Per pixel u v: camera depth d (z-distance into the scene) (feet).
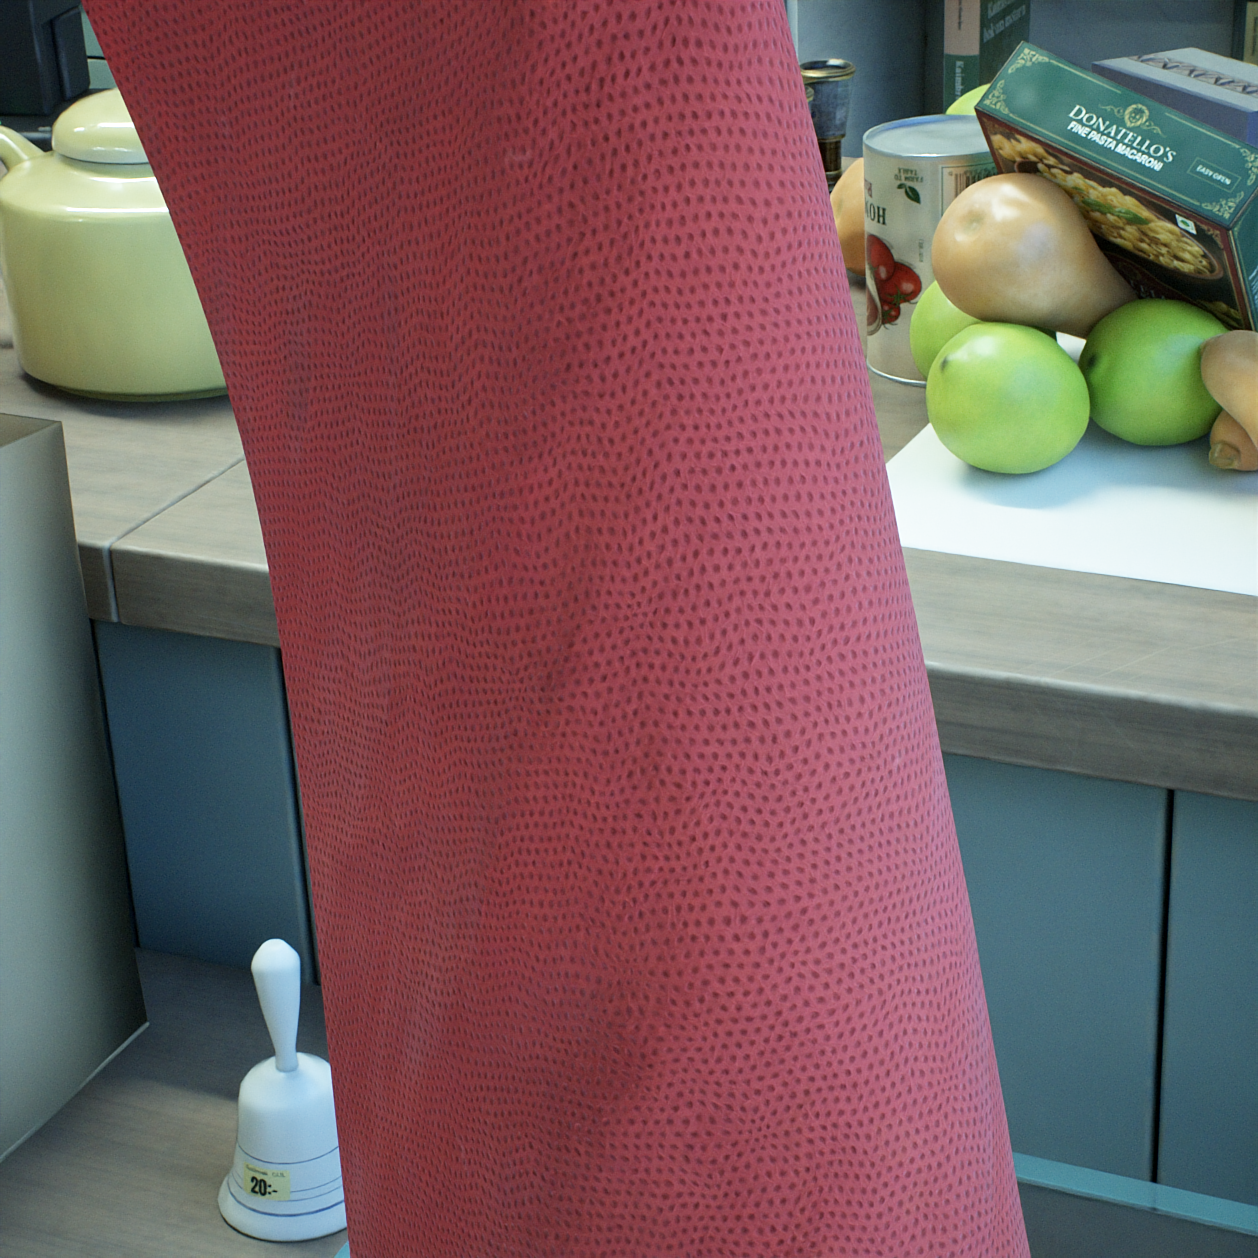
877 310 4.180
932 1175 1.087
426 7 1.024
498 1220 1.155
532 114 0.992
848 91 5.109
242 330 1.199
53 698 3.652
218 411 4.198
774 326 0.989
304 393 1.173
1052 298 3.720
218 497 3.854
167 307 4.147
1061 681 3.181
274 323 1.175
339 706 1.213
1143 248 3.776
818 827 1.036
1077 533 3.593
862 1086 1.063
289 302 1.160
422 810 1.149
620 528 1.013
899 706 1.054
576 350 1.003
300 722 1.257
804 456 1.004
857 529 1.026
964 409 3.682
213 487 3.892
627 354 0.993
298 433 1.188
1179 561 3.491
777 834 1.033
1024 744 3.230
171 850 4.097
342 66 1.076
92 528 3.762
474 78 1.010
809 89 4.945
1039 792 3.420
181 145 1.174
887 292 4.144
